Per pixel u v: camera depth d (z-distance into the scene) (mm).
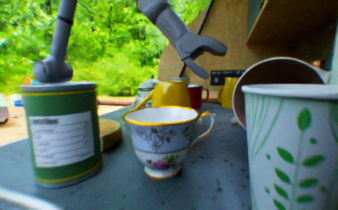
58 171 183
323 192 105
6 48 10774
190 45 441
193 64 445
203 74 450
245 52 958
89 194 175
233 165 226
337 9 446
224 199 165
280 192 116
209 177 201
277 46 904
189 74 1081
